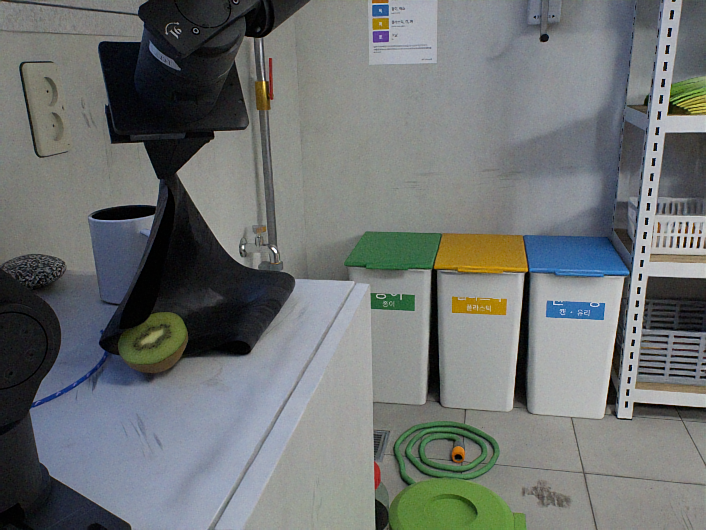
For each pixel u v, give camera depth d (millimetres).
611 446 1772
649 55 1916
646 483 1621
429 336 1969
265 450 470
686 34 1883
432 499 1220
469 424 1889
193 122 509
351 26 2045
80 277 852
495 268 1794
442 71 2035
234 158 1620
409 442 1783
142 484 434
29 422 395
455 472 1676
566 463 1703
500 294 1824
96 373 590
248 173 1718
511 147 2065
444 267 1821
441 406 1988
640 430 1842
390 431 1864
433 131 2095
